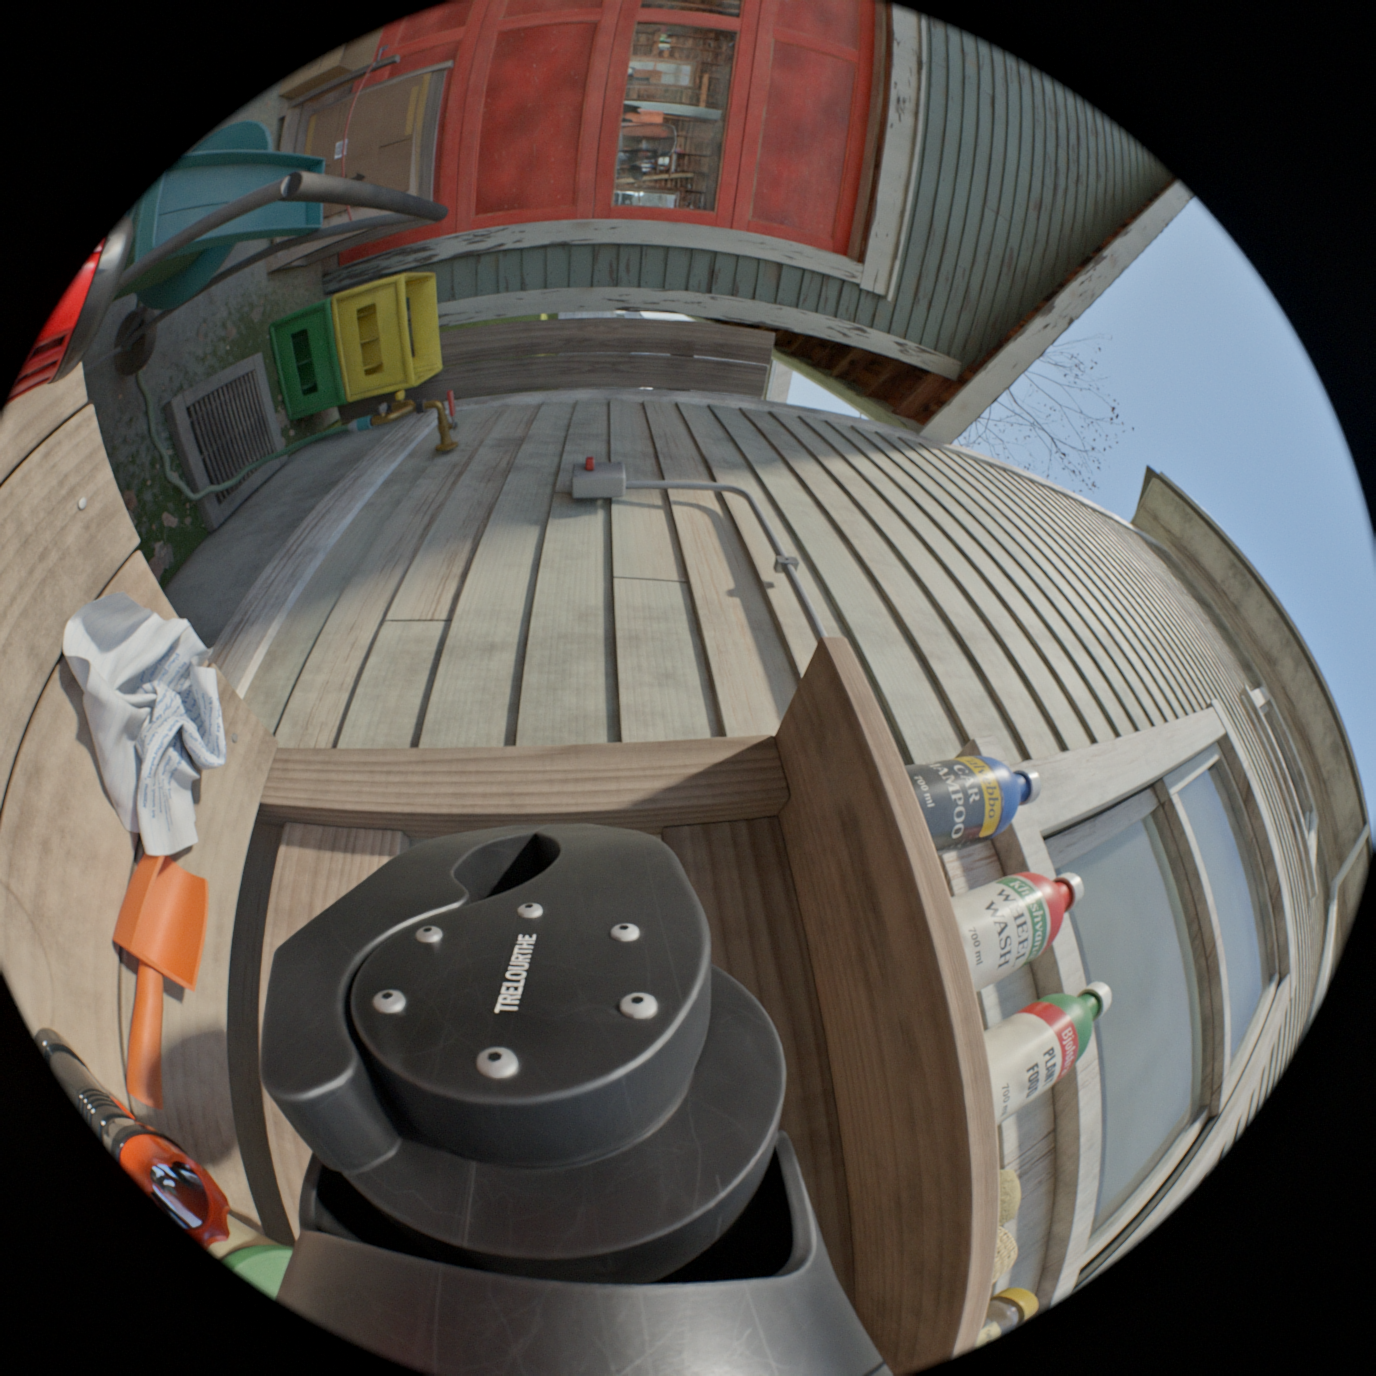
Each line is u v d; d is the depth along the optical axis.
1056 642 0.706
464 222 0.892
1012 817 0.280
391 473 0.892
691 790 0.331
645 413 1.240
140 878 0.107
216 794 0.216
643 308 1.241
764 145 0.730
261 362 0.689
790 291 1.215
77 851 0.066
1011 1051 0.158
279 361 0.786
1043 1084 0.133
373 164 0.421
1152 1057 0.234
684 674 0.549
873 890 0.215
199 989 0.136
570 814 0.314
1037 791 0.304
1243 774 0.482
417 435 1.030
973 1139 0.093
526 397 1.265
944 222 0.841
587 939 0.053
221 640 0.490
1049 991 0.267
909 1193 0.106
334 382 0.932
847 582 0.709
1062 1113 0.171
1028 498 1.359
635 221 0.982
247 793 0.255
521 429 1.096
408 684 0.502
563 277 1.117
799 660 0.572
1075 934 0.746
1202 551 1.563
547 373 1.328
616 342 1.271
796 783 0.326
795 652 0.581
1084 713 0.569
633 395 1.307
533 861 0.115
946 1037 0.133
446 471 0.897
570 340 1.240
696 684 0.542
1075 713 0.580
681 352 1.326
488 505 0.793
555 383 1.365
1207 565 1.538
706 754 0.353
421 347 1.122
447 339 1.136
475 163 0.677
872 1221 0.118
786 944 0.292
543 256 1.035
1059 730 0.537
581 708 0.503
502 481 0.867
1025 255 0.837
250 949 0.264
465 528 0.732
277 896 0.256
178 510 0.580
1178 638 0.900
